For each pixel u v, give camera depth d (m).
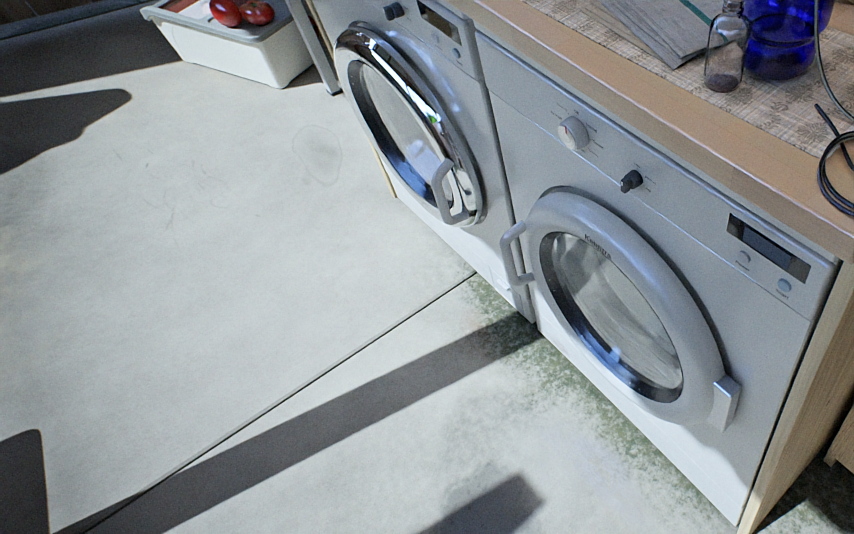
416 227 1.777
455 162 1.197
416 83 1.155
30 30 2.364
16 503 1.345
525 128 0.977
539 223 1.017
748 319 0.803
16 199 1.858
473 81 1.022
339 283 1.656
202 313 1.607
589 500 1.295
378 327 1.567
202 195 1.864
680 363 0.927
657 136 0.662
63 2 2.354
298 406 1.442
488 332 1.550
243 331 1.570
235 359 1.523
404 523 1.279
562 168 0.958
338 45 1.274
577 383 1.458
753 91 0.665
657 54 0.706
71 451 1.403
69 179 1.906
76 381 1.503
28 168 1.934
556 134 0.904
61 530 1.308
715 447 1.105
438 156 1.204
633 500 1.294
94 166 1.940
